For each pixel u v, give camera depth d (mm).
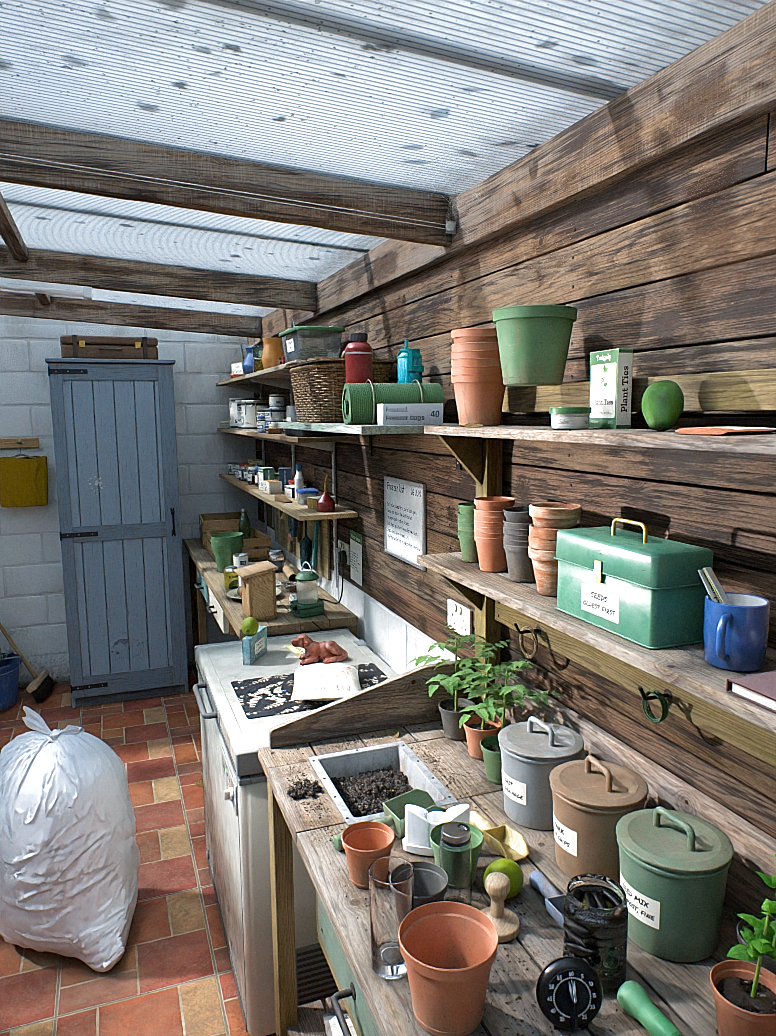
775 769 1141
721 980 965
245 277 3183
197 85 1406
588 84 1323
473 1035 958
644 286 1354
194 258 2921
